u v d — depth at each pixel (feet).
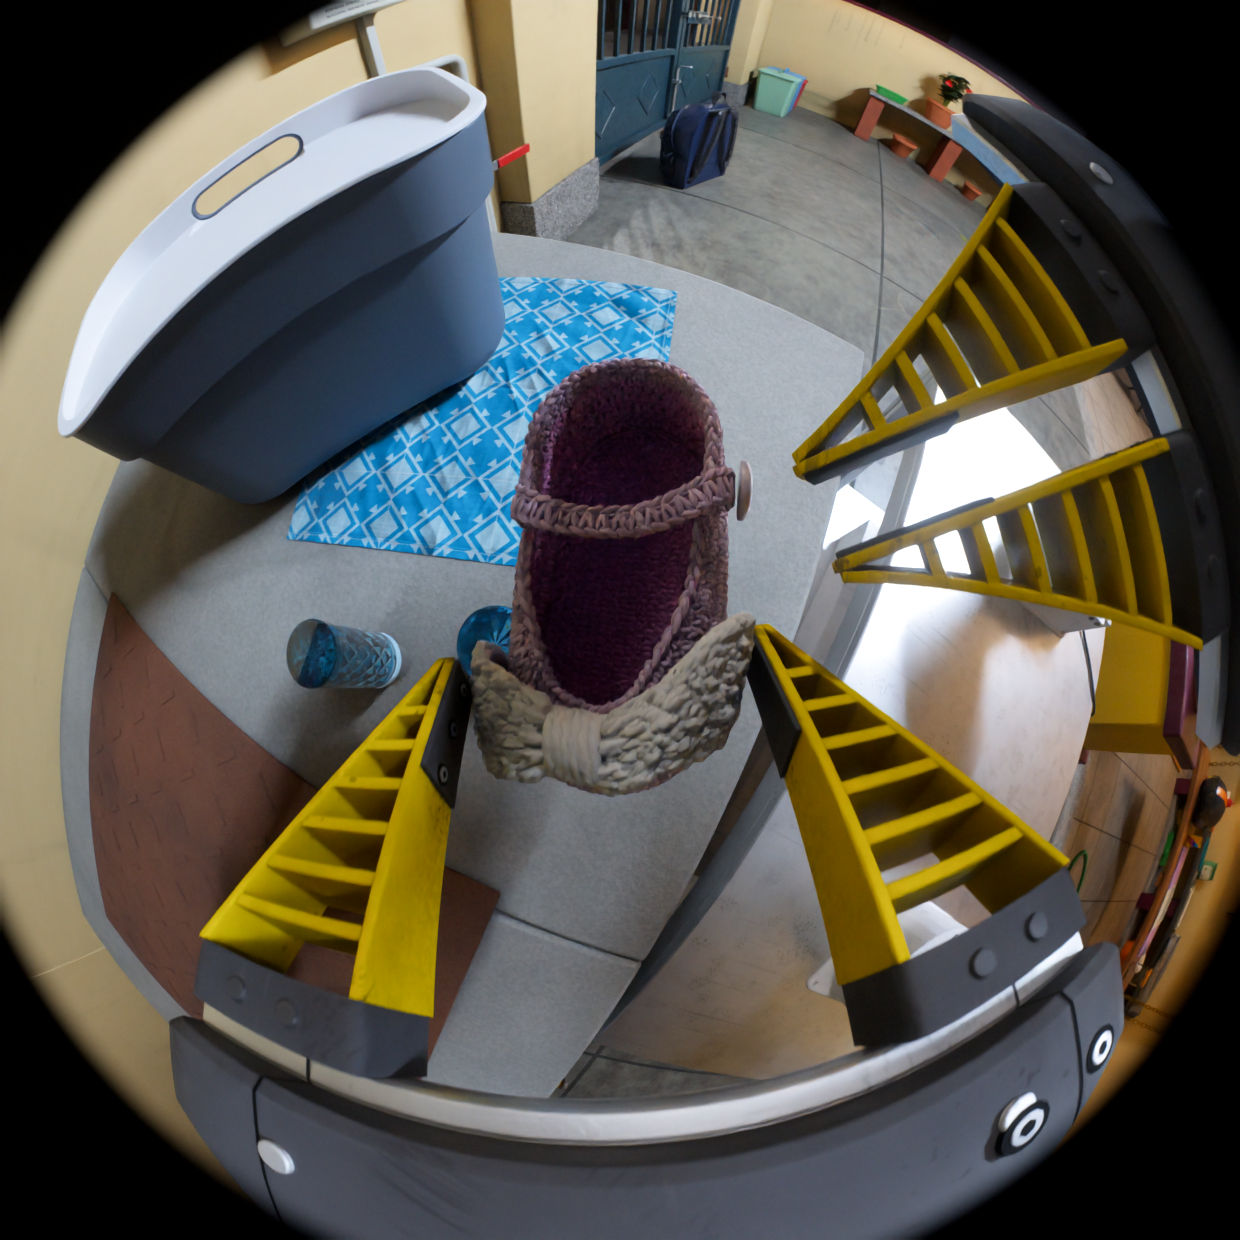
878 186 3.728
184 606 0.842
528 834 0.824
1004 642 1.061
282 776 0.792
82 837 0.681
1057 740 1.031
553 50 0.943
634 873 0.821
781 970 0.930
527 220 2.535
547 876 0.814
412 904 0.183
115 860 0.685
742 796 1.829
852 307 3.160
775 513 0.917
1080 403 3.360
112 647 0.791
